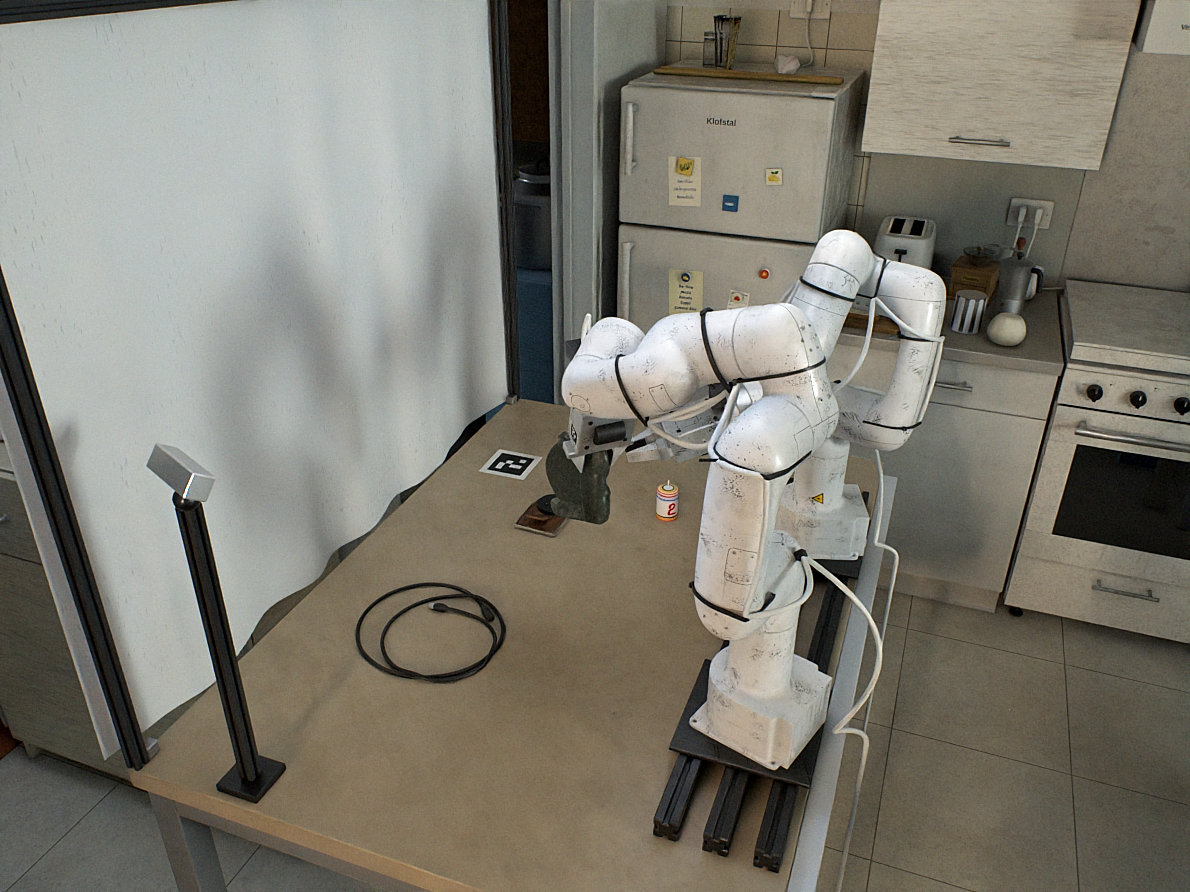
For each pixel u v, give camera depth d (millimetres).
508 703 1332
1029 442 2581
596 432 1234
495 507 1774
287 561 1514
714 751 1210
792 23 2860
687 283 2719
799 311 1001
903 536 2842
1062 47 2364
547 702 1334
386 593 1537
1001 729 2500
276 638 1447
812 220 2516
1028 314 2733
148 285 1137
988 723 2519
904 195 2958
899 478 2763
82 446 1094
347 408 1575
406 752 1252
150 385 1161
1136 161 2700
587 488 1349
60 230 1015
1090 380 2458
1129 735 2486
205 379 1270
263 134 1294
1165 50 2185
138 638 1234
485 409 2105
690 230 2677
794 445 956
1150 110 2634
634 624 1483
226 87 1205
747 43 2929
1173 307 2652
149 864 2123
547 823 1156
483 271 1968
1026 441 2583
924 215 2963
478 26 1768
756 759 1194
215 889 1360
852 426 1456
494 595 1544
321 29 1365
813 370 995
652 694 1350
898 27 2471
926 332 1373
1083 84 2383
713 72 2661
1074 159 2463
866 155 2952
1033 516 2671
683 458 1342
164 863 2126
